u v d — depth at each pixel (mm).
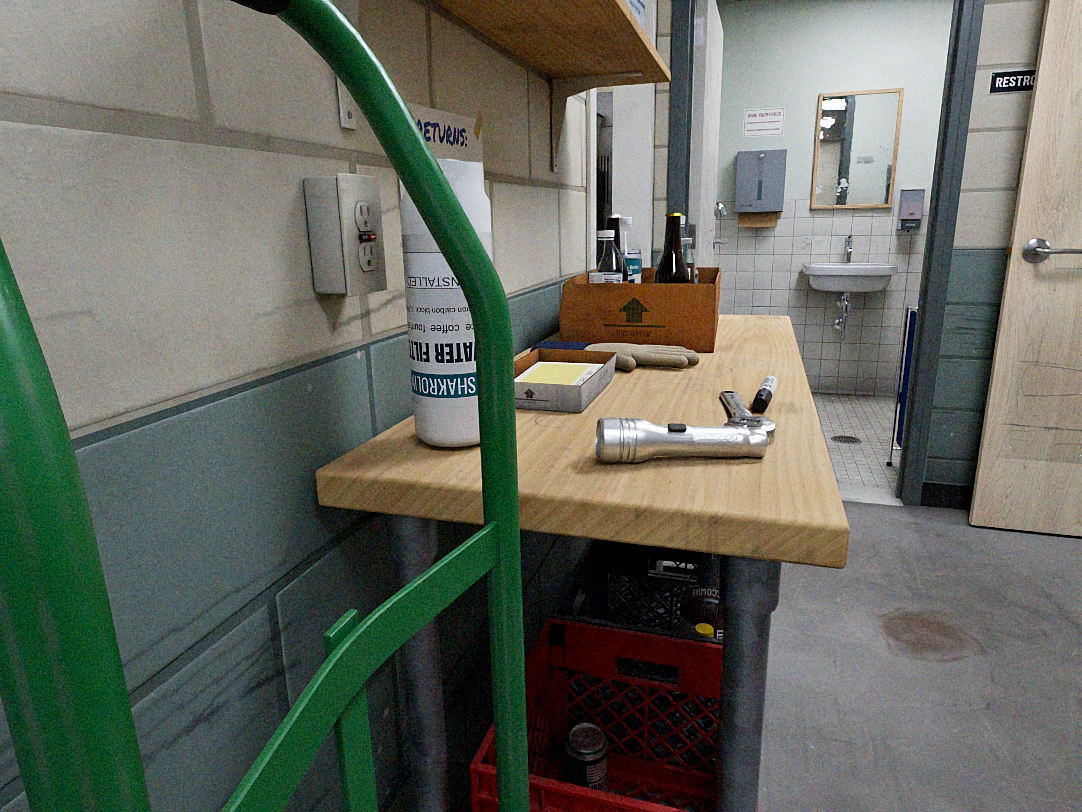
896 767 1429
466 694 1113
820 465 645
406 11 806
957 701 1618
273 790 262
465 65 970
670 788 1097
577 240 1626
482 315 422
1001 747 1477
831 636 1877
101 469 459
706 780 1088
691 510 555
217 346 552
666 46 2579
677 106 2606
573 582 1226
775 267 4331
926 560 2275
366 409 772
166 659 519
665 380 994
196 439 537
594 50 1128
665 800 1096
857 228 4137
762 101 4124
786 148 4147
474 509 614
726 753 647
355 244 653
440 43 893
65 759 162
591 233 1703
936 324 2521
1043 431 2350
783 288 4347
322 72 661
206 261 536
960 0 2305
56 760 162
